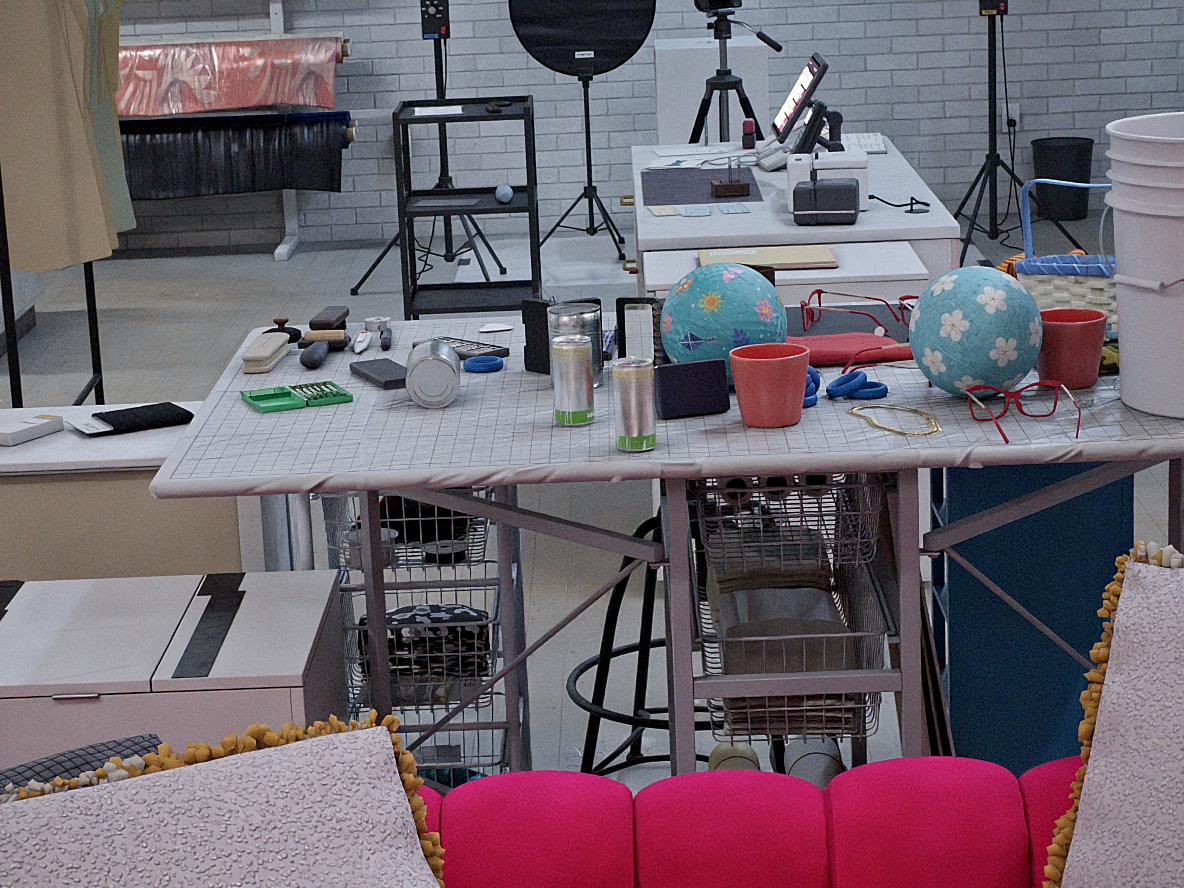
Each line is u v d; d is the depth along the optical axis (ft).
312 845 8.866
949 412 11.800
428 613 14.383
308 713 11.944
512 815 10.029
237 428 12.104
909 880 9.920
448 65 36.372
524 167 36.685
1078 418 11.273
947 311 11.766
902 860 9.915
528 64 36.362
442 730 13.659
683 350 12.249
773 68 36.355
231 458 11.548
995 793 10.032
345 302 32.318
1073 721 15.019
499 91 36.448
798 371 11.594
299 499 13.370
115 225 24.664
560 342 11.756
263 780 8.975
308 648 12.138
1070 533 14.768
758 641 12.203
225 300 32.799
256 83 35.041
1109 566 14.810
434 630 14.211
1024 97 36.426
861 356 12.817
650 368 11.266
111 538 13.917
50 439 14.243
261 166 35.292
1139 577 10.170
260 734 9.190
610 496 22.851
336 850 8.892
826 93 36.429
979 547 14.789
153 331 31.033
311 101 35.182
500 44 36.302
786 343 13.072
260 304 32.431
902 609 11.577
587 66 34.465
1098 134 36.536
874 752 16.545
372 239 36.914
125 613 12.794
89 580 13.374
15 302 30.260
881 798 10.022
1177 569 10.136
